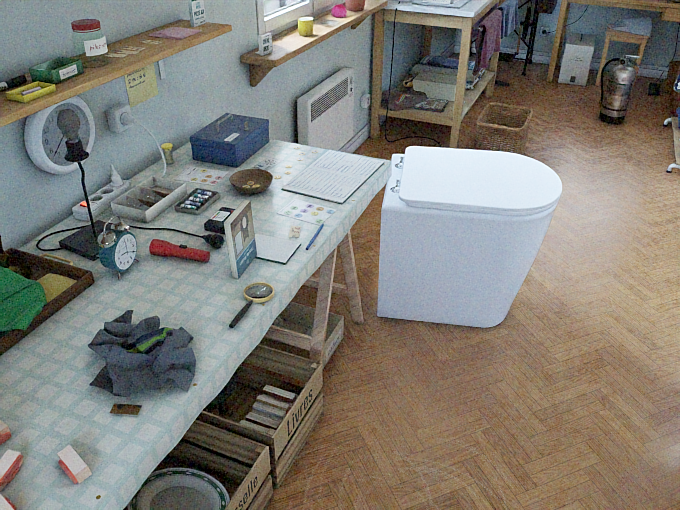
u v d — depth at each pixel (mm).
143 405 1183
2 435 1093
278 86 2872
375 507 1829
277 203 1873
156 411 1170
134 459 1076
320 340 2116
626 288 2776
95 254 1596
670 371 2326
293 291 1555
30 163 1653
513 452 2004
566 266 2922
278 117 2943
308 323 2512
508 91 5104
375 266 2906
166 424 1144
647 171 3826
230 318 1408
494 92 5077
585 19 5488
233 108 2550
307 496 1859
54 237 1696
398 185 2287
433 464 1962
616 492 1876
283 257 1610
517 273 2340
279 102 2918
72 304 1445
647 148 4134
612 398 2207
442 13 3579
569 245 3081
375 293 2728
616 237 3151
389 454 1994
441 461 1972
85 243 1638
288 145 2247
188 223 1767
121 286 1507
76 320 1395
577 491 1879
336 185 1963
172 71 2127
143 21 1935
